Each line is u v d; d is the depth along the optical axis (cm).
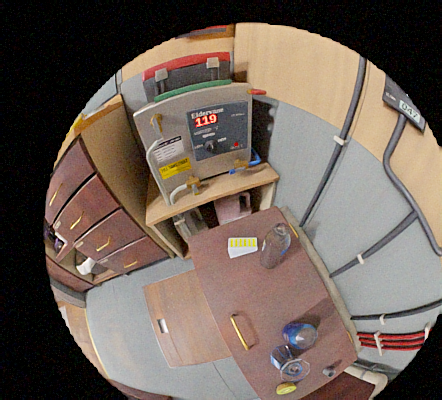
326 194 36.8
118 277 71.2
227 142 41.1
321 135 28.5
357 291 33.7
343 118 19.8
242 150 49.3
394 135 10.6
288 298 40.8
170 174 43.9
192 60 20.3
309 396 28.1
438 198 6.6
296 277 44.0
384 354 18.0
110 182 29.5
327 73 14.0
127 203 40.8
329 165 29.4
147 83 20.0
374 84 7.2
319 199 40.5
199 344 57.8
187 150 39.8
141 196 55.8
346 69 9.4
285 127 39.3
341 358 28.0
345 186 29.2
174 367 47.3
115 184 32.9
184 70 23.2
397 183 14.4
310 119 28.5
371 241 26.1
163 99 21.8
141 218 51.4
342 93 15.4
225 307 39.2
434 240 8.4
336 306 40.1
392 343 15.5
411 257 15.1
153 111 23.2
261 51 21.0
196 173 49.2
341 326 34.5
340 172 28.9
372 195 22.5
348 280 37.3
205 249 48.3
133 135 48.3
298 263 46.3
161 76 20.6
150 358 47.0
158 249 64.6
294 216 58.3
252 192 89.5
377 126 13.7
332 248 41.8
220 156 47.7
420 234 12.4
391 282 20.9
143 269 76.7
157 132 25.4
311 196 43.6
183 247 81.9
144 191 60.8
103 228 36.0
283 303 40.0
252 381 26.5
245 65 33.1
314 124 28.4
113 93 18.3
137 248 55.8
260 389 24.6
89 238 33.3
